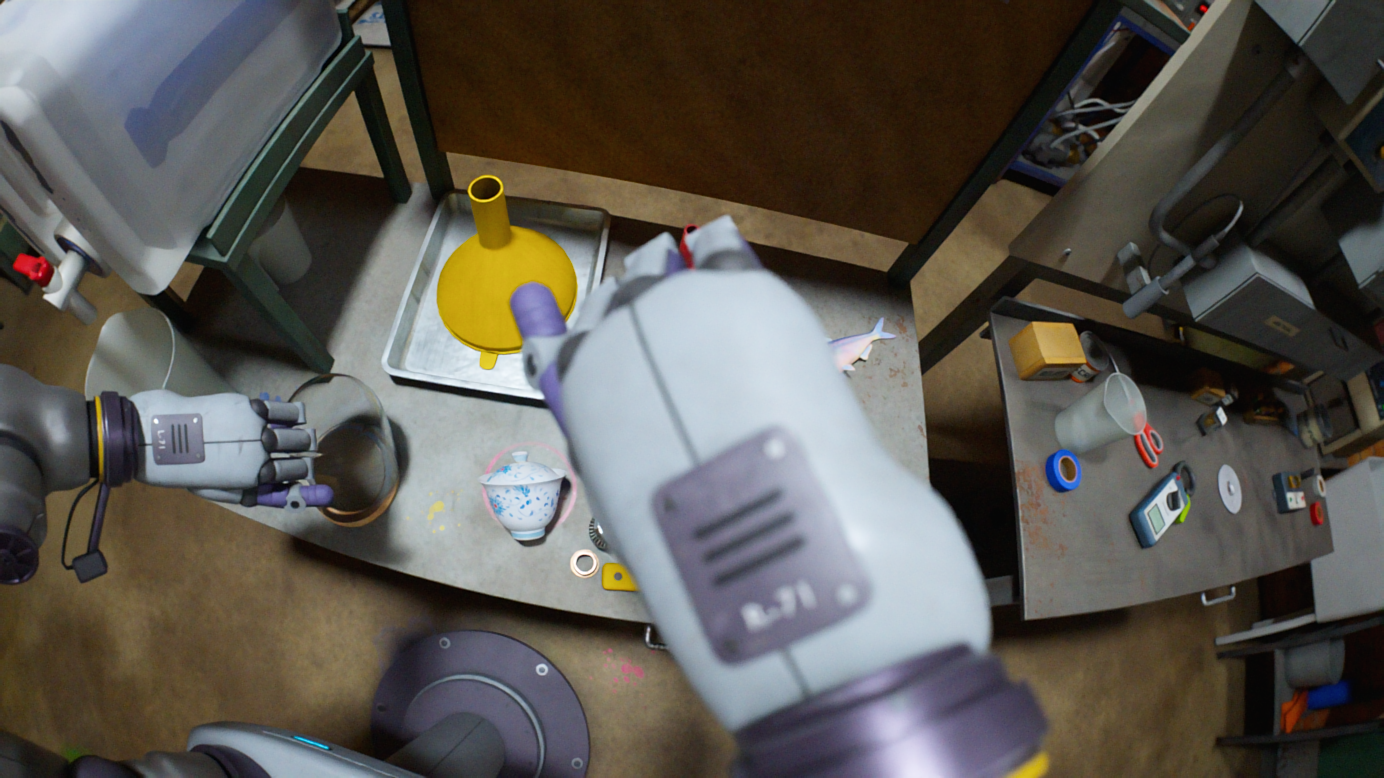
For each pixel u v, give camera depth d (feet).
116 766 0.637
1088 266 2.161
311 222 2.341
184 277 4.610
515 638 3.729
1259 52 1.040
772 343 0.370
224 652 3.017
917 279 6.330
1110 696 3.952
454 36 1.745
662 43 1.736
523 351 0.584
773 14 1.592
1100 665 4.142
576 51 1.790
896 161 2.054
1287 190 1.441
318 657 3.267
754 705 0.287
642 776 3.324
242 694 2.887
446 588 3.825
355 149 5.912
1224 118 1.311
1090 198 1.815
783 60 1.740
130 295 4.324
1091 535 1.982
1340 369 1.941
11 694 1.657
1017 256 2.194
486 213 1.802
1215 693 3.917
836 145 2.034
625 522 0.364
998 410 5.579
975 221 7.124
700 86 1.878
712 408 0.358
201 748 1.044
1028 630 4.314
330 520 1.700
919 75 1.696
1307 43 0.754
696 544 0.328
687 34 1.696
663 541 0.340
